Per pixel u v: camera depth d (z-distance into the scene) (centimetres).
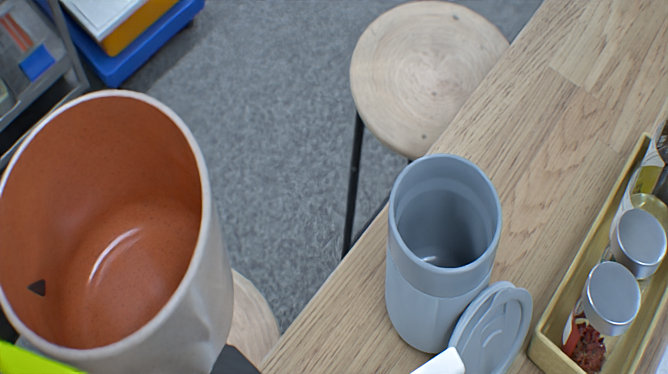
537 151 59.9
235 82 215.3
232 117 207.3
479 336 44.5
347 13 229.7
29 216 22.4
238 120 206.4
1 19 205.1
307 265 177.7
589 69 65.0
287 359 50.8
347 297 53.3
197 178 23.8
